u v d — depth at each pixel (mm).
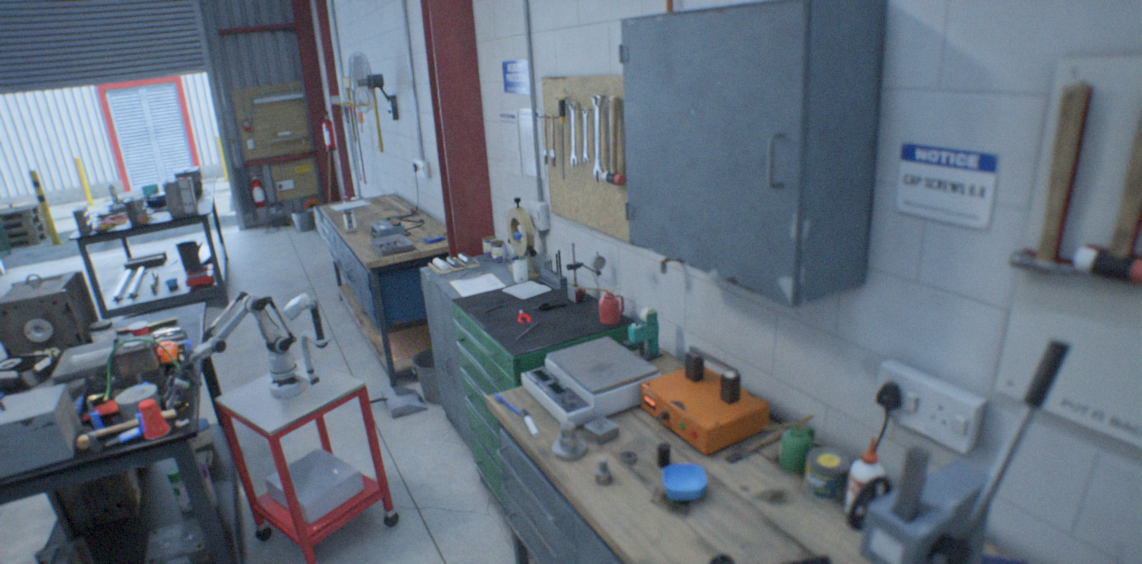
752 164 1312
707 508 1413
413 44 4118
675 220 1602
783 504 1400
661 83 1521
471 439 2892
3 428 1674
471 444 3132
